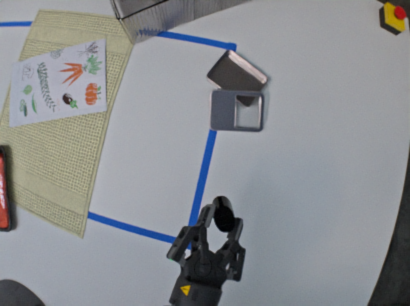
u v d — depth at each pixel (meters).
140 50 0.616
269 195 0.603
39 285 0.592
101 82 0.605
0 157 0.567
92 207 0.601
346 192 0.603
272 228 0.600
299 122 0.609
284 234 0.599
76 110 0.605
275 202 0.602
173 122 0.609
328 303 0.591
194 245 0.420
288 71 0.614
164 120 0.609
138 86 0.612
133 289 0.594
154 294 0.593
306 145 0.607
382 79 0.614
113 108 0.610
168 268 0.596
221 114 0.591
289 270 0.595
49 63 0.609
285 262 0.596
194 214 0.601
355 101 0.612
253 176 0.604
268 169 0.605
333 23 0.620
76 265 0.595
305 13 0.621
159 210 0.601
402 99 0.612
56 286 0.593
